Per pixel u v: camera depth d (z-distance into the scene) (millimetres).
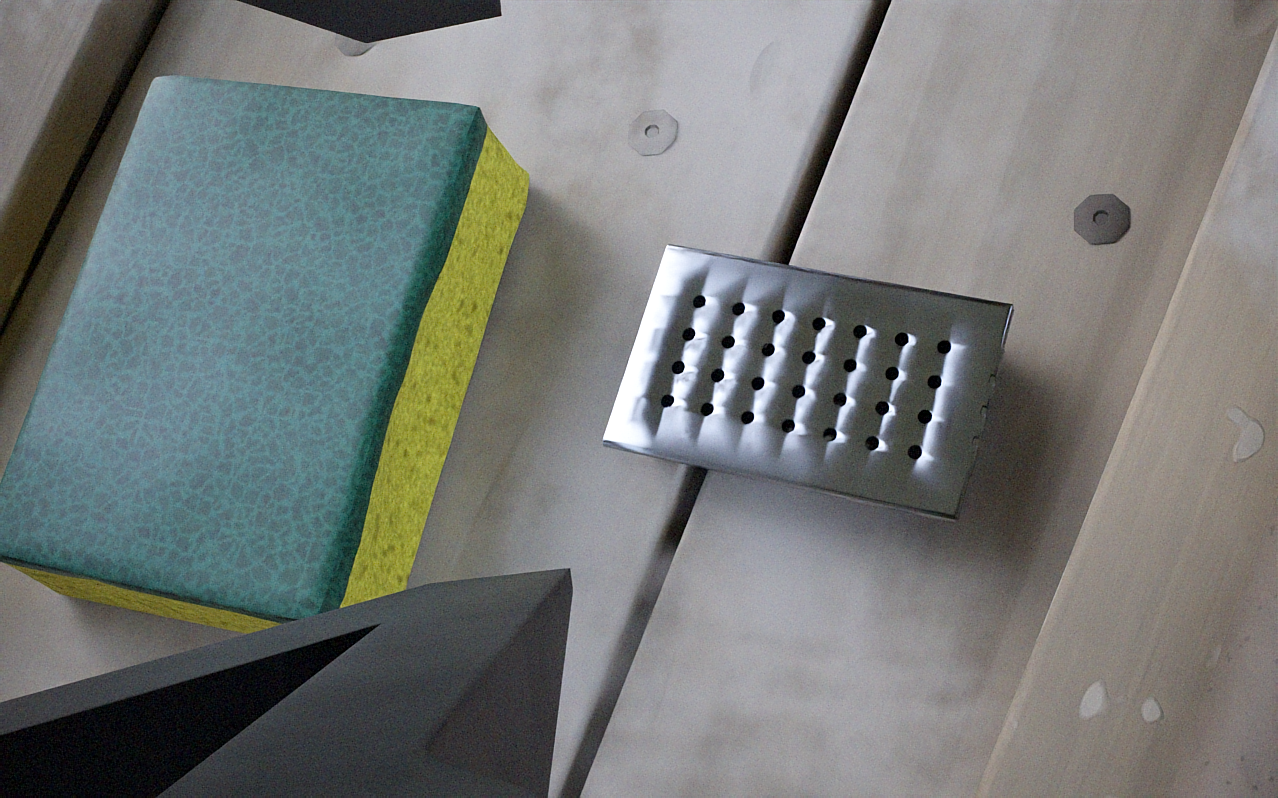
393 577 277
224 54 330
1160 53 281
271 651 107
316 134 287
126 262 289
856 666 260
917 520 265
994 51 289
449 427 287
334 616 120
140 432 276
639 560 274
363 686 90
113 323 285
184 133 295
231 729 103
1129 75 281
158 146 295
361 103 287
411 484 280
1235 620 232
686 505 283
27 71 325
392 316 272
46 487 278
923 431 257
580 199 299
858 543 266
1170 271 268
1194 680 235
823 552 267
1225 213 256
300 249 280
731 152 295
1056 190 278
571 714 268
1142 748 234
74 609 297
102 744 96
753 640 265
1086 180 277
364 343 271
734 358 269
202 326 280
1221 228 256
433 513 286
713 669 265
